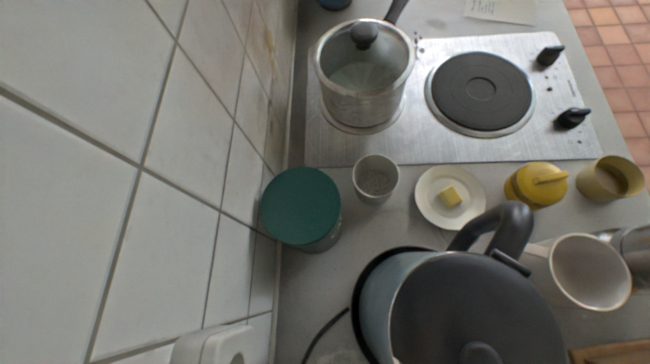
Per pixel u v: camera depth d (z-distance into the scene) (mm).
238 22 306
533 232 415
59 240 113
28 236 103
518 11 579
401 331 189
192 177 209
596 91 496
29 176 104
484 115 477
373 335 258
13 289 98
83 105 125
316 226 315
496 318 184
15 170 99
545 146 460
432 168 450
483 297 190
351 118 460
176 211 189
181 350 180
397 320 192
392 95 422
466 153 466
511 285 193
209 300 229
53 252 111
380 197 393
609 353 344
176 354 179
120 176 144
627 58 1583
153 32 172
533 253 330
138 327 153
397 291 205
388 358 207
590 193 416
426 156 469
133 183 153
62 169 115
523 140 467
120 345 141
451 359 178
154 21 173
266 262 379
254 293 331
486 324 183
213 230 238
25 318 101
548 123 475
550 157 453
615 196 389
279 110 472
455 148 471
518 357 176
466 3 598
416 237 425
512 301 188
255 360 328
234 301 276
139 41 160
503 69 509
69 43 120
